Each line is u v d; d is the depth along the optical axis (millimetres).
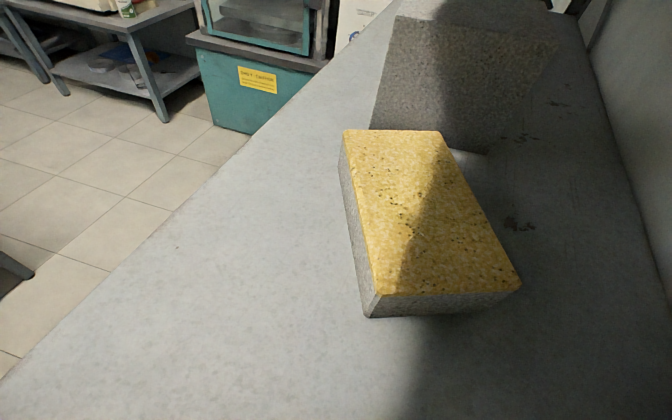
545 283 296
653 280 309
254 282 271
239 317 250
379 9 1263
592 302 287
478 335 258
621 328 272
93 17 1586
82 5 1571
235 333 242
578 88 574
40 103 2079
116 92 2237
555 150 439
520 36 303
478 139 401
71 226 1486
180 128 2036
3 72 2277
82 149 1831
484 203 358
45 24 2400
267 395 217
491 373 239
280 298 264
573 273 306
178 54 2305
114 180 1697
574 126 486
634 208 375
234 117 1931
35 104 2067
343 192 338
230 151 1932
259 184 347
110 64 2043
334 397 220
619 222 357
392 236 242
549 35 310
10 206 1530
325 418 211
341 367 233
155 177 1737
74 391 209
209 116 2147
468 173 391
